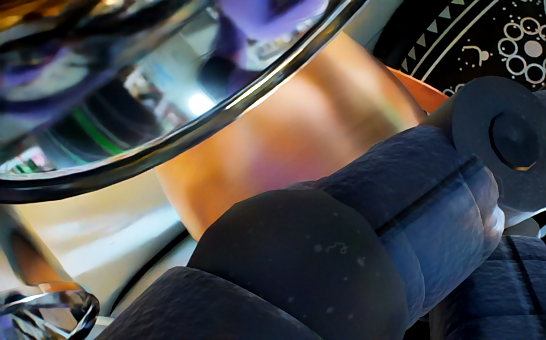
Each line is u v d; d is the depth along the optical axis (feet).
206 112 0.392
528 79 0.947
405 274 0.188
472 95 0.223
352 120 0.592
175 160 0.645
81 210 0.884
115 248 1.112
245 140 0.594
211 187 0.615
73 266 1.037
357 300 0.174
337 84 0.607
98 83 0.376
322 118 0.588
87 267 1.089
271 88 0.405
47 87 0.353
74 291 0.450
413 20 1.087
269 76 0.406
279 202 0.190
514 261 0.250
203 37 0.407
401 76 0.838
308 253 0.175
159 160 0.373
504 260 0.252
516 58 0.963
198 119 0.391
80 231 0.941
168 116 0.383
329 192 0.201
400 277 0.187
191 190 0.636
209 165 0.612
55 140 0.332
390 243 0.188
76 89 0.365
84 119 0.356
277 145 0.585
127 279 1.320
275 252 0.173
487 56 0.992
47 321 0.592
